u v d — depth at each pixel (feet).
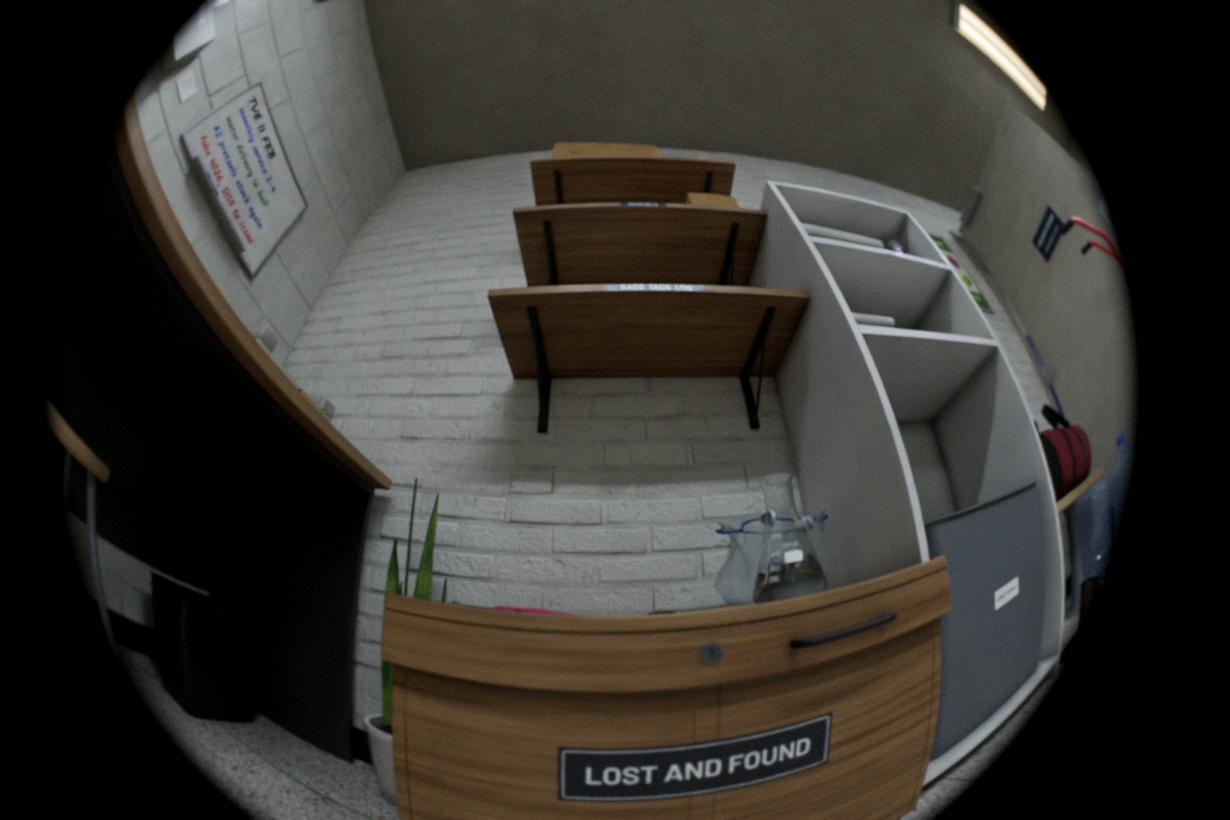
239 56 1.617
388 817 0.922
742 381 3.326
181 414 1.885
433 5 3.672
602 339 3.034
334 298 4.372
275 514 2.608
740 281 3.897
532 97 5.423
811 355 2.627
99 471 0.585
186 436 2.184
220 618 1.438
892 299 2.906
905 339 2.041
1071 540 1.353
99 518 0.862
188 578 1.836
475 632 1.120
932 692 0.794
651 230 3.449
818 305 2.467
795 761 0.797
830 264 2.696
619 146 4.237
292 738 1.413
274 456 2.316
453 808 0.738
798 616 1.084
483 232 4.845
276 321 3.617
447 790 0.790
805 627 1.057
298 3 1.951
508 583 2.550
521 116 5.725
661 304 2.718
